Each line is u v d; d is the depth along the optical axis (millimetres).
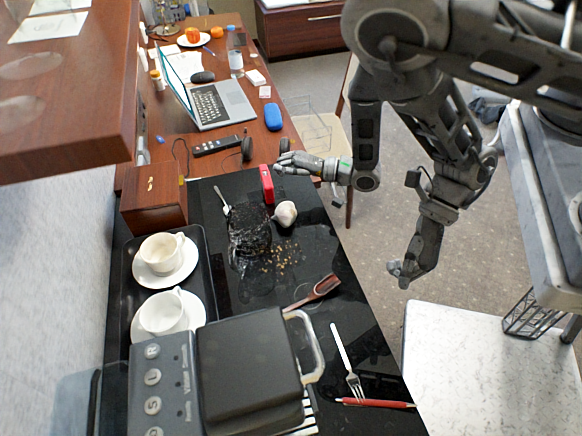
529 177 588
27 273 509
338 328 707
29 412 447
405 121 494
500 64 333
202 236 848
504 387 1251
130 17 496
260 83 1571
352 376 642
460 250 1868
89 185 815
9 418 410
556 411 1195
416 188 554
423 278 1763
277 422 397
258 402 382
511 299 1673
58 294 579
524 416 1189
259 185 987
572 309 469
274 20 3014
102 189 894
